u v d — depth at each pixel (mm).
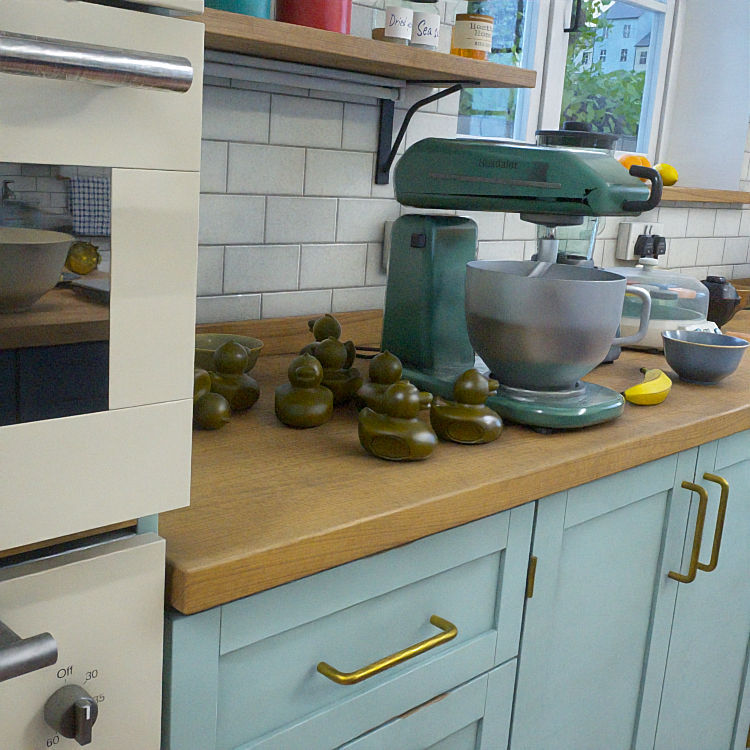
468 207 1304
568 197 1179
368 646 977
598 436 1230
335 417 1229
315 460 1052
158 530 832
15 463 630
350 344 1456
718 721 1714
